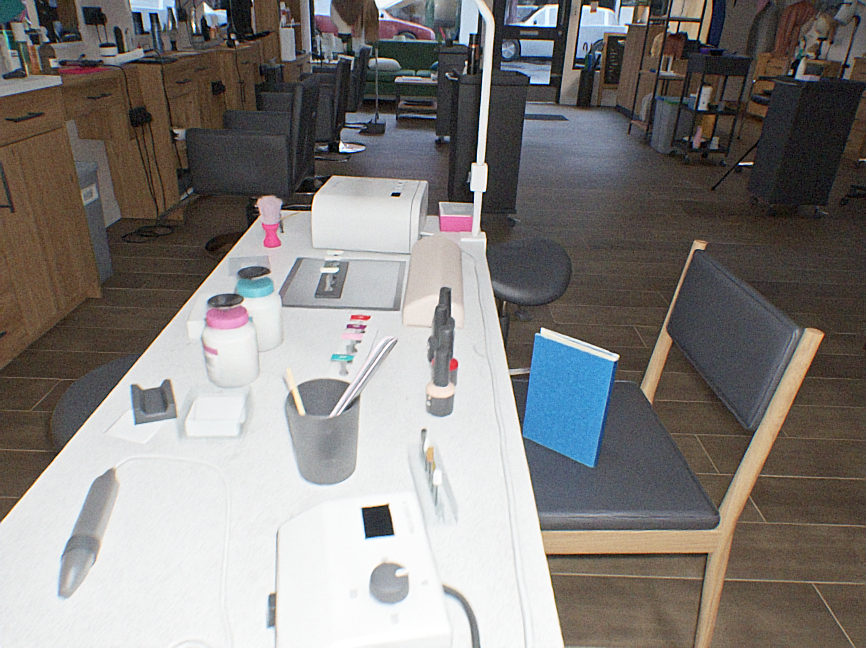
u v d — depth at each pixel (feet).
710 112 17.744
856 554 5.161
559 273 5.896
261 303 2.665
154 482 1.997
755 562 5.046
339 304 3.233
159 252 10.660
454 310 2.958
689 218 13.607
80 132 10.707
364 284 3.480
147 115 11.025
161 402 2.323
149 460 2.091
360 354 2.724
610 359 3.342
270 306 2.679
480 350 2.846
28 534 1.787
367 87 26.251
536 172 16.959
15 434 6.156
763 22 27.152
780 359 3.059
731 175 17.498
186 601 1.608
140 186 11.967
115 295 9.077
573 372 3.481
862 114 19.377
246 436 2.224
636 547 3.446
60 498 1.919
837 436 6.626
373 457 2.147
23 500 1.906
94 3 11.113
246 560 1.733
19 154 7.075
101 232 9.308
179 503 1.918
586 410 3.516
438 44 27.509
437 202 14.006
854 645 4.405
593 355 3.362
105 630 1.527
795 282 10.495
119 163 11.772
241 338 2.410
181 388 2.482
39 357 7.465
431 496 1.986
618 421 4.061
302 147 9.738
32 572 1.671
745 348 3.326
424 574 1.459
